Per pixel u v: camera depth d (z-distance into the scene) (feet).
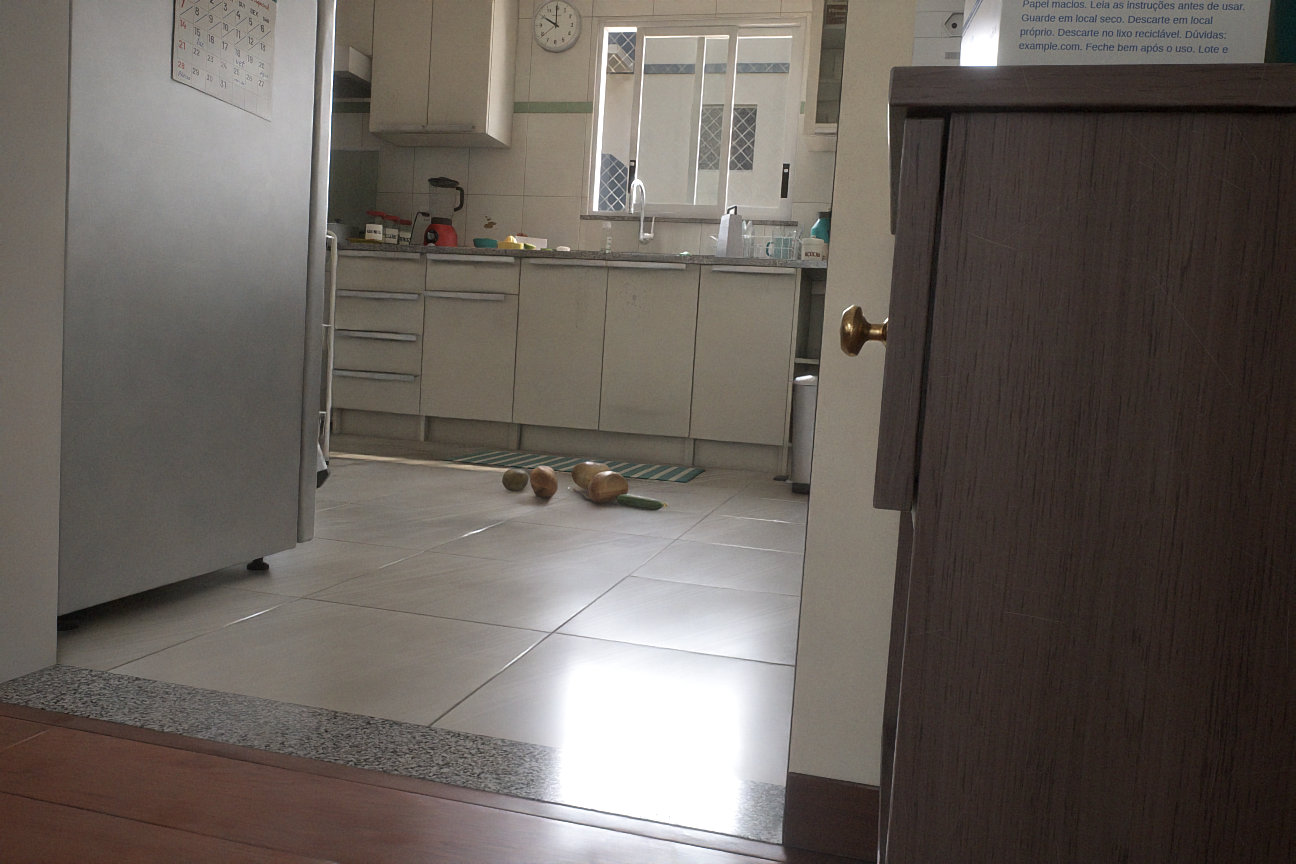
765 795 3.290
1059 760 1.455
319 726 3.629
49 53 3.834
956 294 1.453
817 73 13.588
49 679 3.926
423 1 14.971
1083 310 1.411
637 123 15.374
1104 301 1.404
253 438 5.630
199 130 5.001
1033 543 1.446
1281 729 1.379
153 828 2.821
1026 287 1.429
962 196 1.443
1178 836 1.420
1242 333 1.363
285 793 3.088
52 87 3.860
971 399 1.456
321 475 9.059
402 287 14.394
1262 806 1.391
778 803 3.236
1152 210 1.382
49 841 2.714
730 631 5.298
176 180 4.873
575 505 9.370
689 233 15.191
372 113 15.288
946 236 1.452
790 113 14.880
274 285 5.704
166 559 5.022
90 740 3.385
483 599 5.634
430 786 3.204
